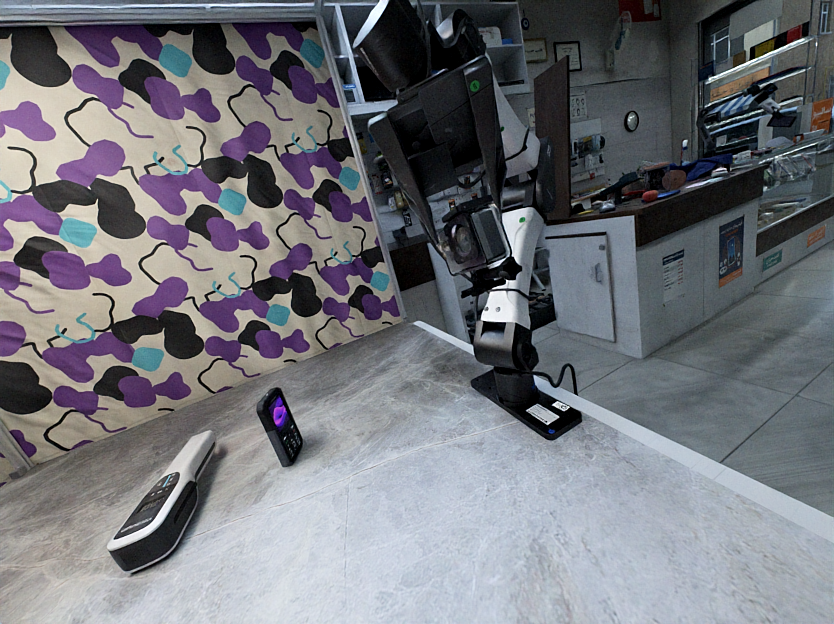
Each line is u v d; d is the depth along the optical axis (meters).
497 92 0.402
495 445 0.425
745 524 0.265
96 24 0.680
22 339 0.720
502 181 0.291
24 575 0.424
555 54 3.622
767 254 2.235
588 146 3.920
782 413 1.199
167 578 0.361
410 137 0.296
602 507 0.309
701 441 1.176
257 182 0.857
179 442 0.673
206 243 0.839
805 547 0.240
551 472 0.362
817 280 2.084
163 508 0.400
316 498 0.418
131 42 0.718
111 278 0.762
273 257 0.907
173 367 0.853
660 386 1.515
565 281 2.038
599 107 4.038
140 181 0.758
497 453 0.411
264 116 0.843
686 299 1.839
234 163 0.836
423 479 0.402
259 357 0.936
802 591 0.218
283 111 0.862
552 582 0.261
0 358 0.707
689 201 1.665
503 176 0.294
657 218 1.580
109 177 0.735
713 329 1.857
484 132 0.250
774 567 0.234
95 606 0.351
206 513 0.446
